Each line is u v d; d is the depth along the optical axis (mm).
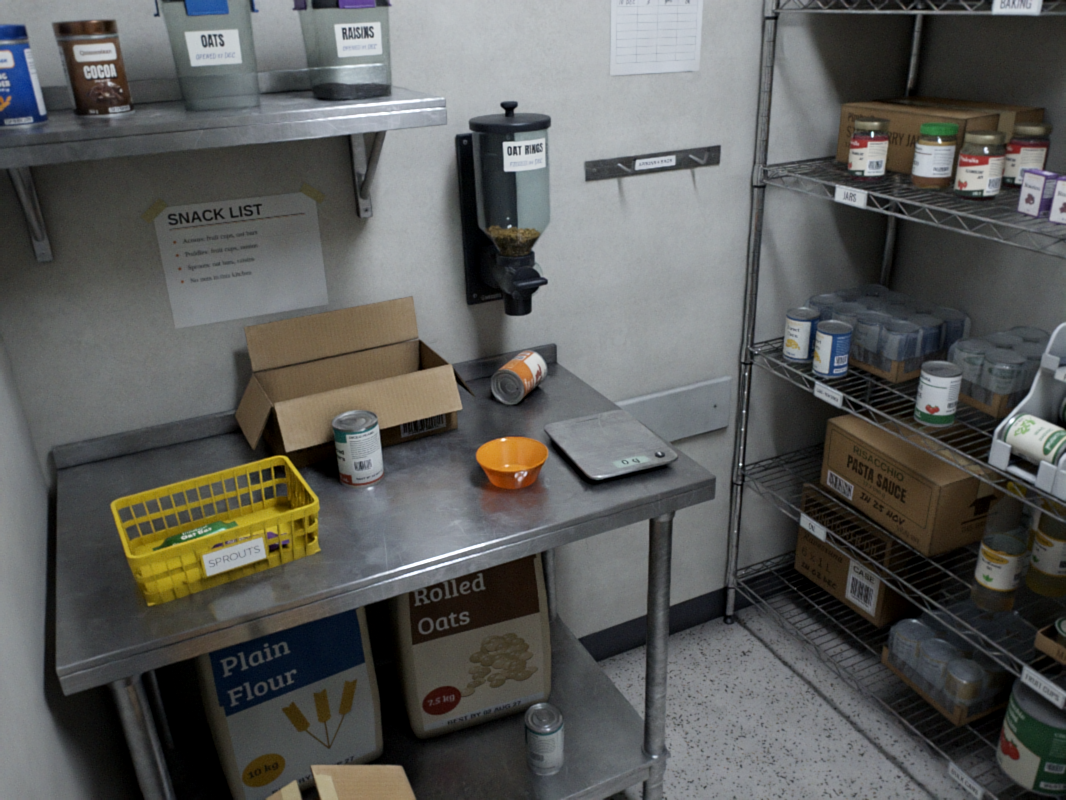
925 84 2107
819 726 2174
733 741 2140
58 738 1170
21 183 1288
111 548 1355
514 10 1668
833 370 1980
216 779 1758
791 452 2397
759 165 1999
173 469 1578
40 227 1415
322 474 1543
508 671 1823
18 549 1202
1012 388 1770
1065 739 1699
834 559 2321
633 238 1967
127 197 1500
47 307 1508
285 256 1649
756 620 2543
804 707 2232
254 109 1307
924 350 1974
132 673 1159
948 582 2371
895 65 2108
